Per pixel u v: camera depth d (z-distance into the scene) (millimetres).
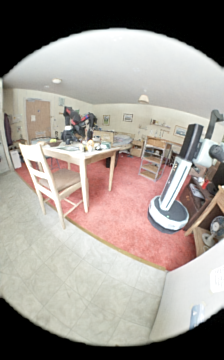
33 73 886
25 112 1812
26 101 1655
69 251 722
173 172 859
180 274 438
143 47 555
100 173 2184
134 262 722
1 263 395
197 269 333
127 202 1434
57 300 369
